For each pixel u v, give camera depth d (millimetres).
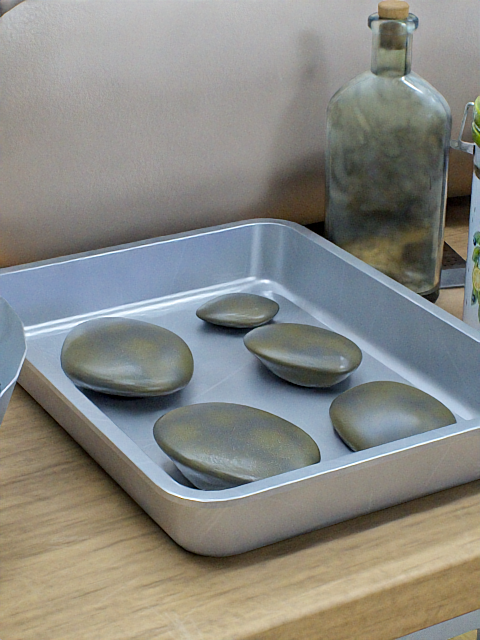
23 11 843
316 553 684
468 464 726
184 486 656
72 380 801
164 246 905
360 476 691
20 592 655
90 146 865
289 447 716
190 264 916
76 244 895
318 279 905
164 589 658
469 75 973
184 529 669
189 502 649
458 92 975
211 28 886
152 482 661
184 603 649
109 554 681
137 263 898
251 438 719
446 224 1043
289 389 818
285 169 939
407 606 675
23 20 841
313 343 823
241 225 928
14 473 743
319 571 671
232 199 932
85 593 655
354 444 754
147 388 785
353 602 657
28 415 795
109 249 891
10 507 715
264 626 637
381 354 853
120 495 726
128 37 862
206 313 879
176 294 915
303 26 913
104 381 787
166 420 739
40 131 851
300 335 831
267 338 829
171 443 719
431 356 821
